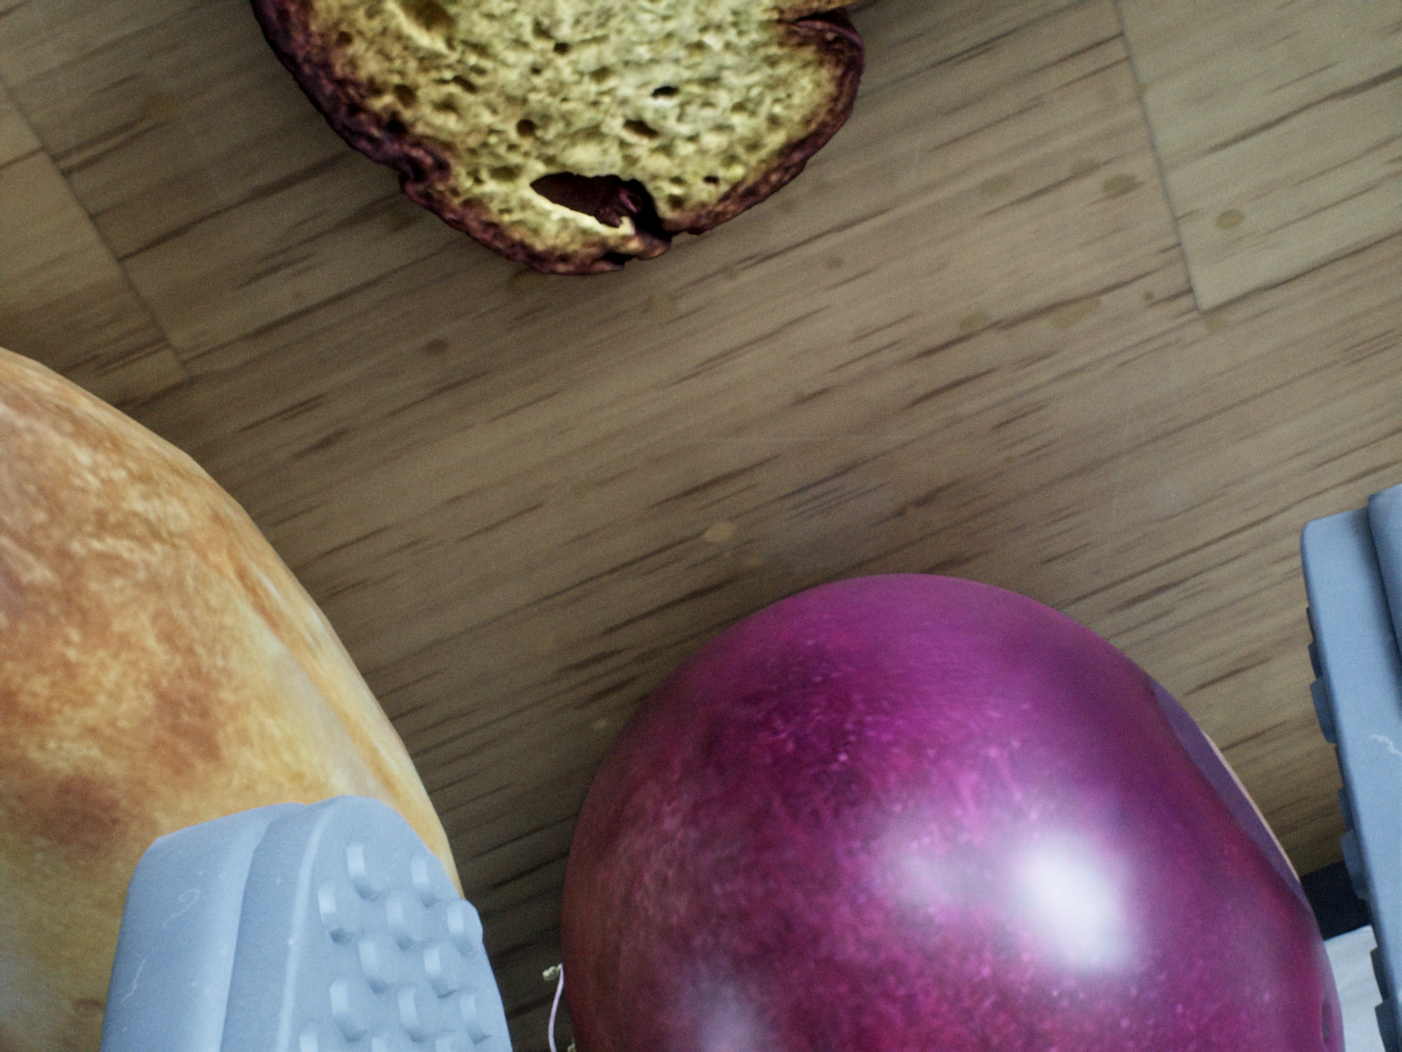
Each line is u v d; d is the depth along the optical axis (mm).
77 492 227
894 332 280
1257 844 265
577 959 270
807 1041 247
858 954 246
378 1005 142
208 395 264
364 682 272
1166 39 264
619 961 262
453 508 281
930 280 277
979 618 269
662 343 273
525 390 273
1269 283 288
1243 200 280
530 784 310
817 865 250
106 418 234
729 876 253
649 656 301
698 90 243
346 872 143
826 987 247
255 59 242
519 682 299
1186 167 275
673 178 250
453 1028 150
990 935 245
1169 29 264
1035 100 265
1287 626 324
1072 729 258
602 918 265
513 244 249
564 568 290
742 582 297
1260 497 308
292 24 229
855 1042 245
